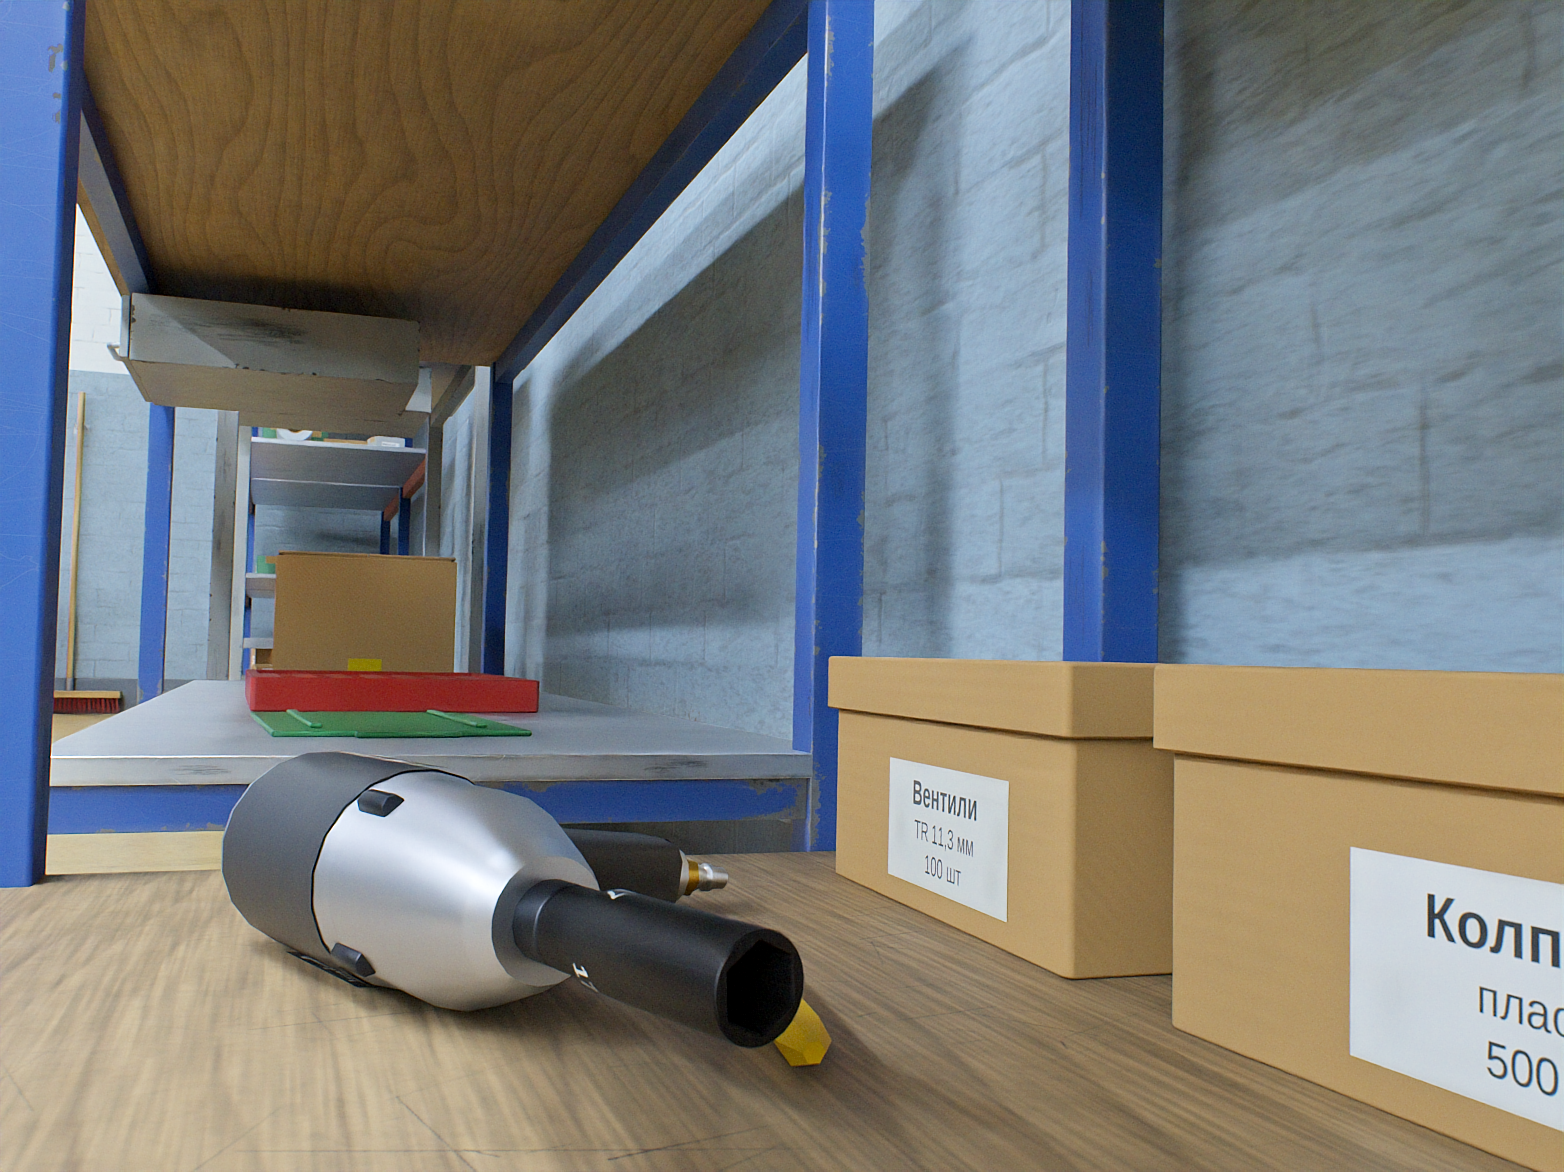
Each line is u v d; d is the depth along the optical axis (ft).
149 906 1.769
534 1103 1.038
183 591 19.368
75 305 19.034
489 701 4.904
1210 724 1.236
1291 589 2.297
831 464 3.311
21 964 1.441
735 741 3.637
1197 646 2.527
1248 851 1.205
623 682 6.733
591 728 4.084
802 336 3.422
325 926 1.306
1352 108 2.205
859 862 2.056
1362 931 1.083
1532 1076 0.942
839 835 2.140
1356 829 1.094
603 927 1.054
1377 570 2.118
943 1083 1.109
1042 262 3.102
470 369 9.912
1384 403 2.117
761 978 1.005
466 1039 1.203
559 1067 1.128
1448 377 2.002
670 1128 0.990
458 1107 1.025
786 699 4.563
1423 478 2.039
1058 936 1.492
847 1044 1.213
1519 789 0.946
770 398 4.827
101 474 19.068
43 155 1.927
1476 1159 0.964
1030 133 3.175
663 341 6.249
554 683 8.422
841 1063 1.157
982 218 3.382
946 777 1.774
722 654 5.242
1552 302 1.841
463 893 1.166
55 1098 1.025
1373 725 1.065
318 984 1.385
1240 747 1.199
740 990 1.019
